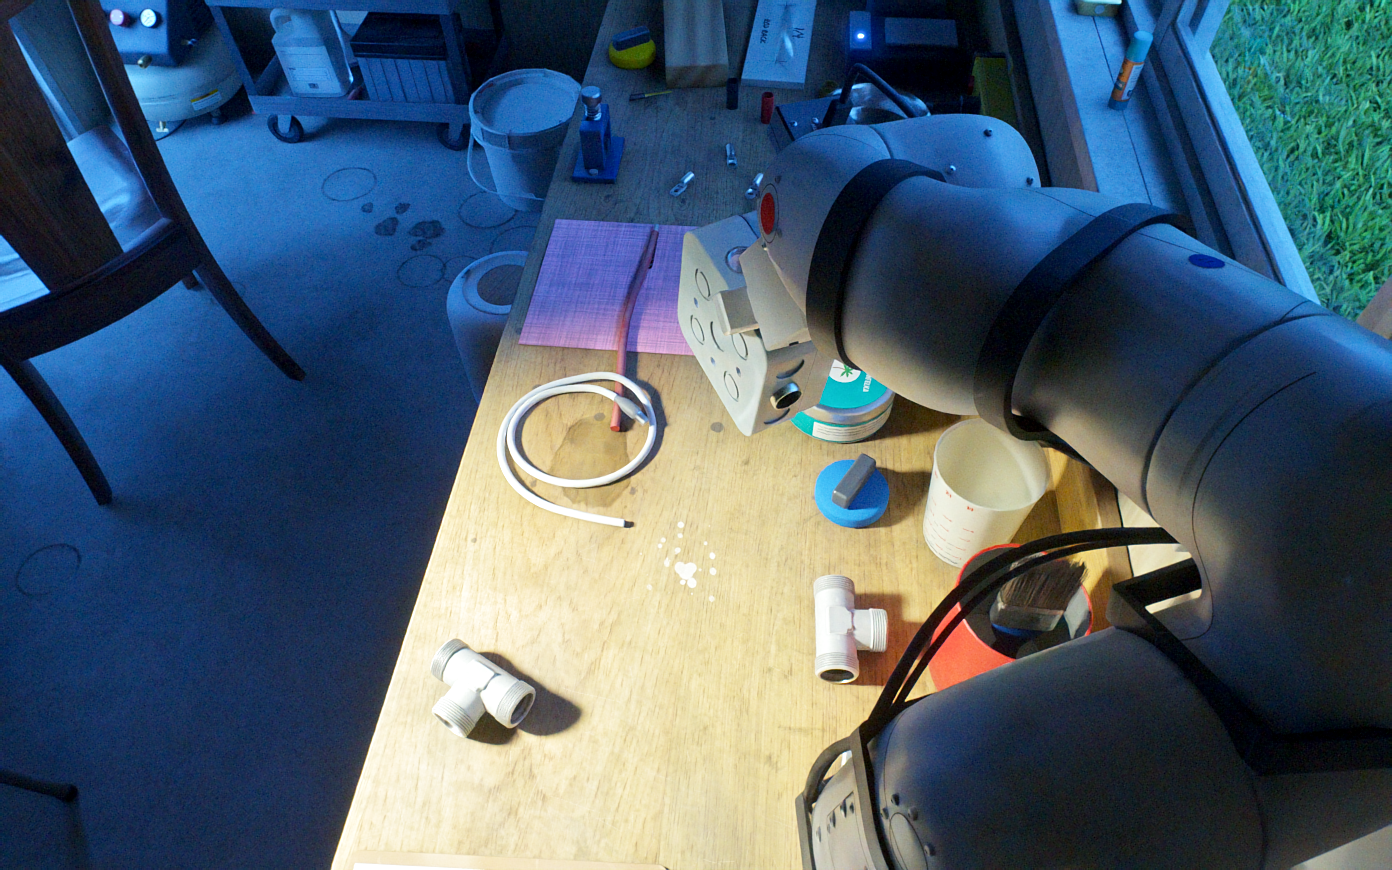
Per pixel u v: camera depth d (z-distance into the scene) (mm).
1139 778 250
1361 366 236
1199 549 262
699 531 874
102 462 2052
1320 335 248
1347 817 260
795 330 505
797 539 867
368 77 2586
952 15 1448
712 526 878
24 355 1757
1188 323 269
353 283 2395
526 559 859
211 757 1644
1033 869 246
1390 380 230
